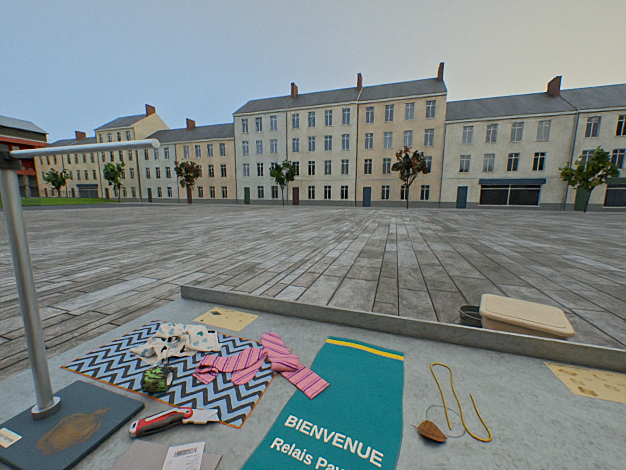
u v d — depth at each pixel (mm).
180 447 443
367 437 467
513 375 635
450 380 616
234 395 563
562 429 488
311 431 478
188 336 739
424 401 552
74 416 494
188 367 654
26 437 451
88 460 424
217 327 856
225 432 476
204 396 560
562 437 471
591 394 575
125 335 801
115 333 814
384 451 441
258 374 630
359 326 862
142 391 572
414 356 708
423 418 509
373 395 567
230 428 484
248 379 607
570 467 419
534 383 608
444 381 613
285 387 589
